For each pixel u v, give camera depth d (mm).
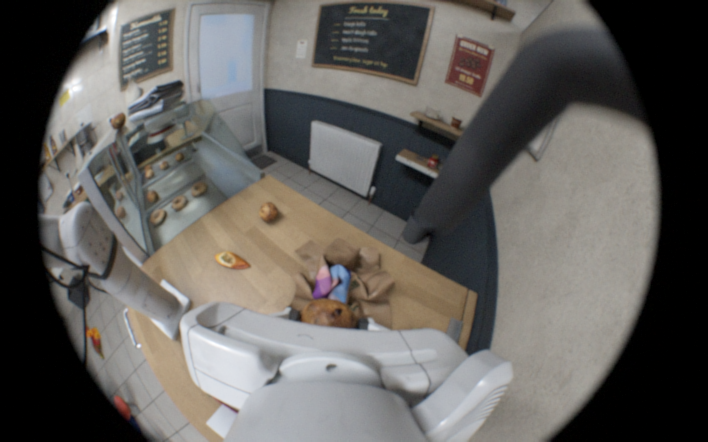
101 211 134
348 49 1216
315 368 61
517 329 183
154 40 424
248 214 521
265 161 2390
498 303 296
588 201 118
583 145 137
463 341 305
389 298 396
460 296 406
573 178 173
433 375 60
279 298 356
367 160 1669
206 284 327
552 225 221
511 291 273
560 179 223
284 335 93
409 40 943
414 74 1094
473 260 578
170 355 156
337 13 1021
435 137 1290
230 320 89
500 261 390
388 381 59
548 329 109
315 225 536
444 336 106
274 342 83
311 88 1654
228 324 83
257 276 383
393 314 365
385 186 1832
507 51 595
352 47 1189
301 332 103
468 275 552
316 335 103
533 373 75
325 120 1794
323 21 1122
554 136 261
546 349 86
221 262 369
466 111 1043
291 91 1796
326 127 1715
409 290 416
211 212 494
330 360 63
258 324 97
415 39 916
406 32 911
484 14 509
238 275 372
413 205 1757
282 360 66
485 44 666
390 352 89
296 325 112
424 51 941
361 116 1558
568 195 185
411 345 97
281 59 1606
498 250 431
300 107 1871
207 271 353
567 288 115
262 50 1541
